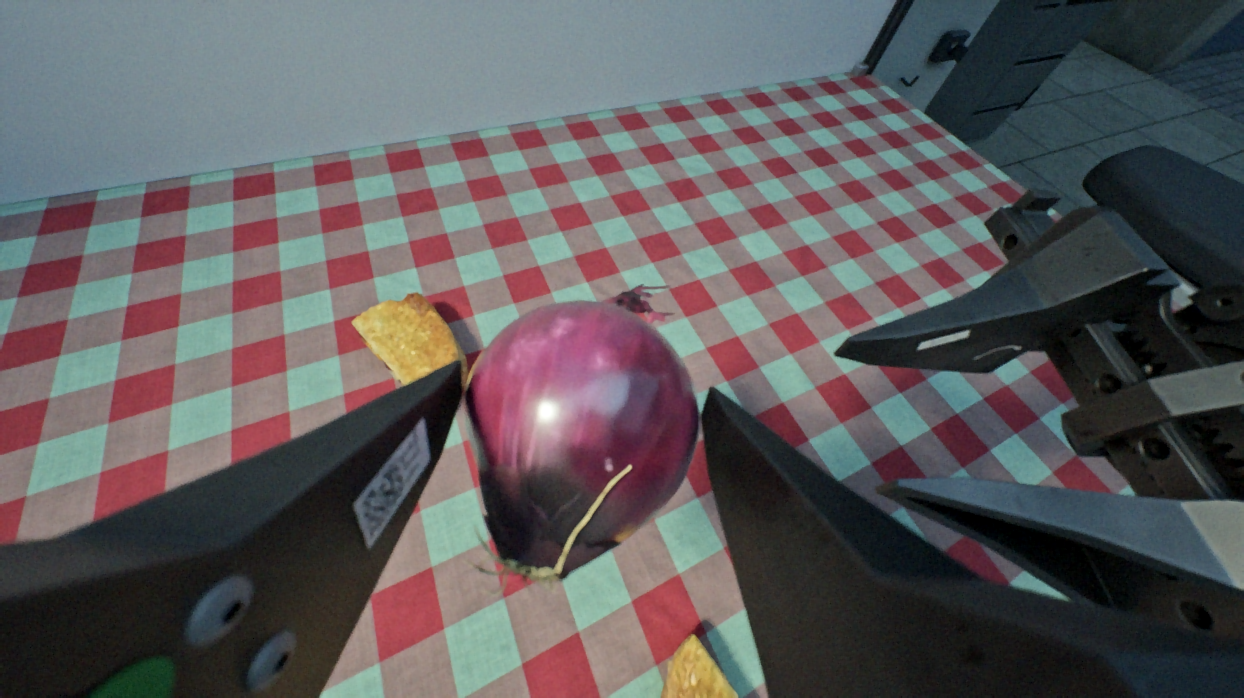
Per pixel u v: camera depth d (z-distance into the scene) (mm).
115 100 385
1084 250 116
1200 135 2662
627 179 536
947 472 367
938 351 133
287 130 463
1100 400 119
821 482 69
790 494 68
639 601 291
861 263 499
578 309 96
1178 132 2650
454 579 286
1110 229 114
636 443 82
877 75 1101
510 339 92
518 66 513
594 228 482
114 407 322
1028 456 384
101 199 427
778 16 613
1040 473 376
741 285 459
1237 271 681
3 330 344
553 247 459
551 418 79
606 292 434
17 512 279
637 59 572
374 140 510
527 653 269
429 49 459
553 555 80
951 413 400
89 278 378
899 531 60
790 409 384
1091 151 2395
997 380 427
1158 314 116
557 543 80
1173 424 110
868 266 497
